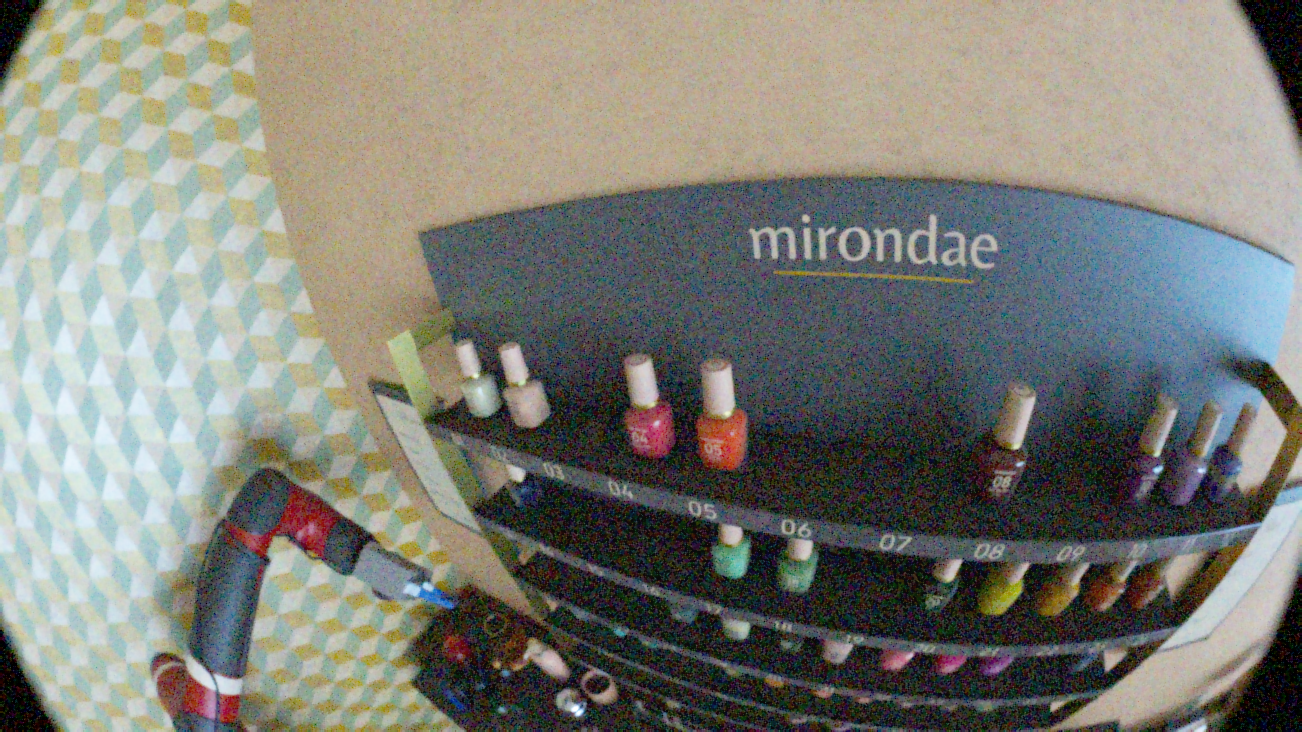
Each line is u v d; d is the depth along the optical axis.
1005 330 0.186
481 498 0.459
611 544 0.387
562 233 0.302
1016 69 0.129
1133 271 0.123
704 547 0.365
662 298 0.290
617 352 0.332
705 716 0.652
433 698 0.717
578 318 0.334
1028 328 0.177
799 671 0.333
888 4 0.148
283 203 0.571
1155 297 0.117
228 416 0.531
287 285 0.632
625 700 0.712
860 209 0.202
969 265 0.184
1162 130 0.081
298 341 0.664
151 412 0.385
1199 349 0.099
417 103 0.324
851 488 0.234
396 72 0.317
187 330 0.452
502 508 0.452
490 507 0.456
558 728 0.659
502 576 0.842
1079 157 0.129
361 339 0.608
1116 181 0.119
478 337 0.411
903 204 0.189
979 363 0.202
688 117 0.235
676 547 0.371
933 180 0.177
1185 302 0.101
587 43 0.235
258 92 0.474
